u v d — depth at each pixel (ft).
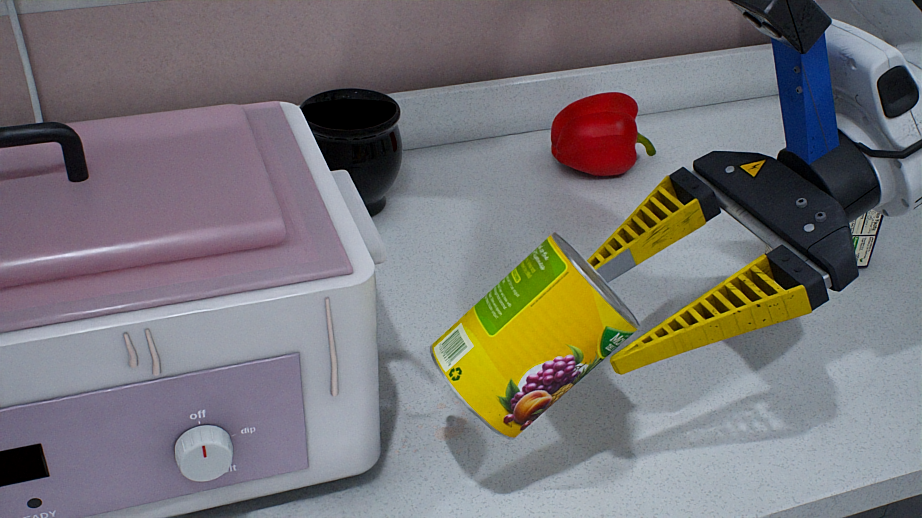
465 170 3.374
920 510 2.506
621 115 3.255
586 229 3.083
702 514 2.147
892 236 3.088
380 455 2.270
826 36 1.951
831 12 2.204
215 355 1.862
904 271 2.930
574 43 3.624
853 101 1.986
